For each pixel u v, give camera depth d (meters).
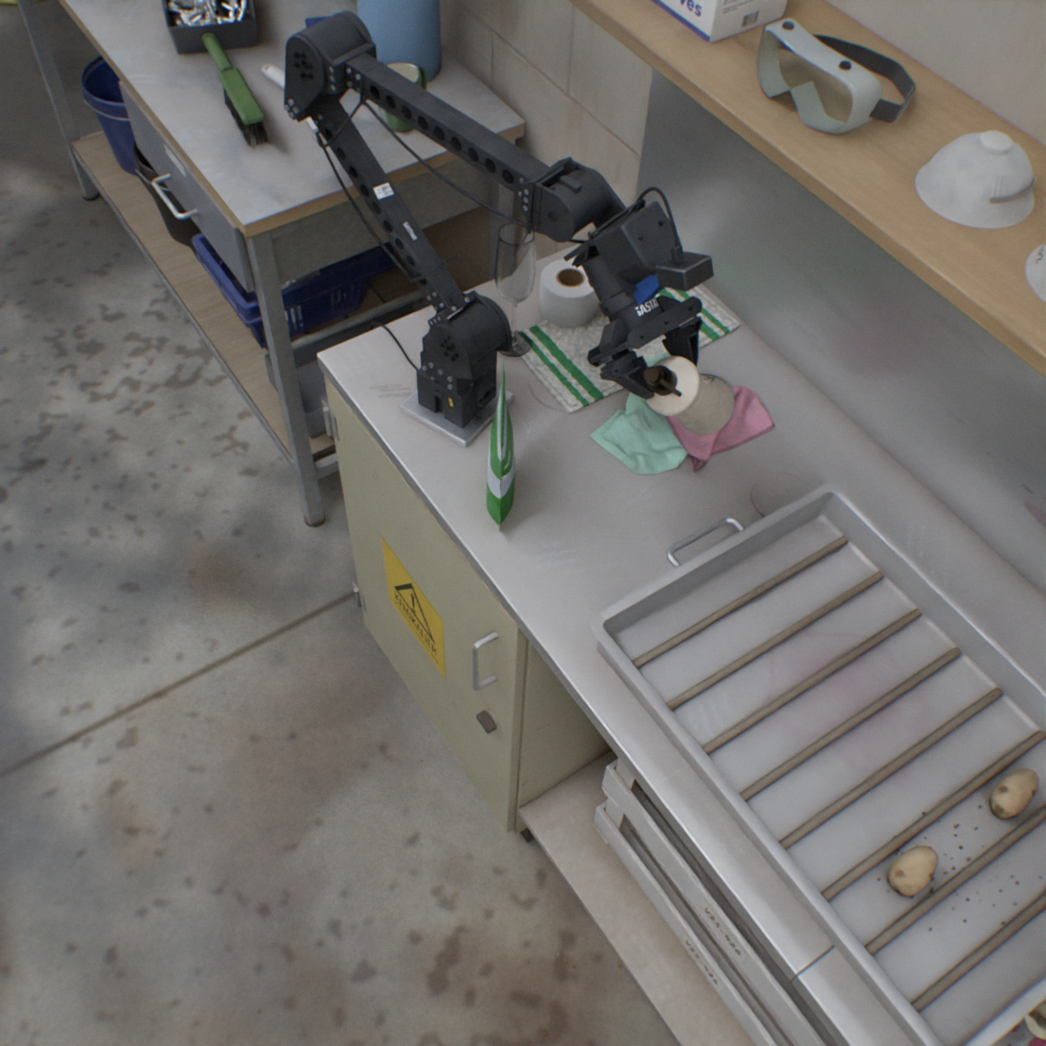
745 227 1.683
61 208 3.287
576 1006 2.018
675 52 1.306
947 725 1.358
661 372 1.200
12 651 2.408
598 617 1.382
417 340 1.743
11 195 3.314
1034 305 1.066
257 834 2.186
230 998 2.006
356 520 1.990
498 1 2.029
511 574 1.488
